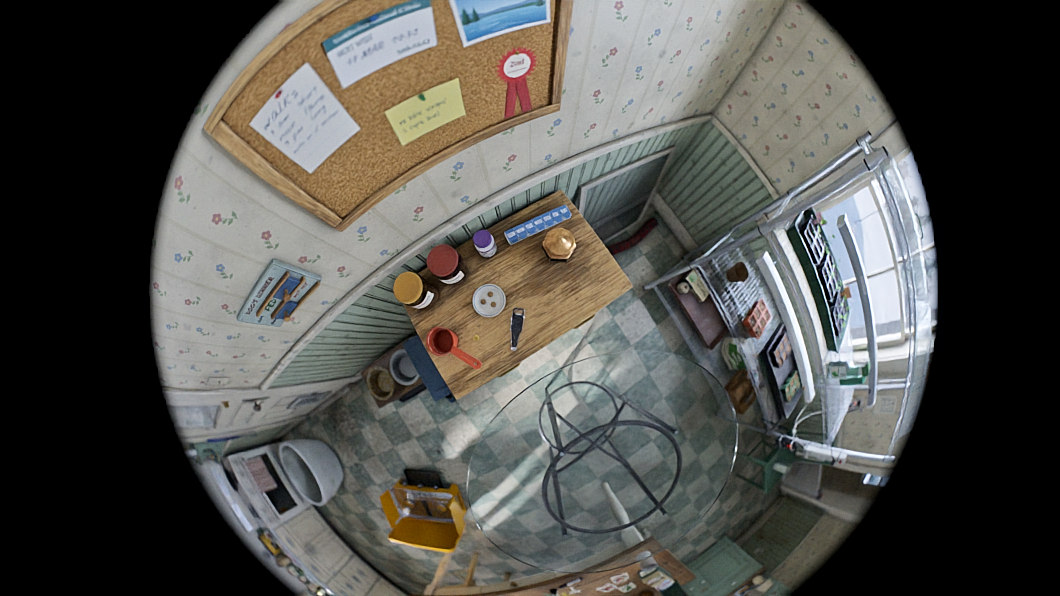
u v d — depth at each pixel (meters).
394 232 0.536
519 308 0.739
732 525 1.174
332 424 1.301
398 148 0.331
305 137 0.180
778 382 0.887
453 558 1.108
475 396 1.431
